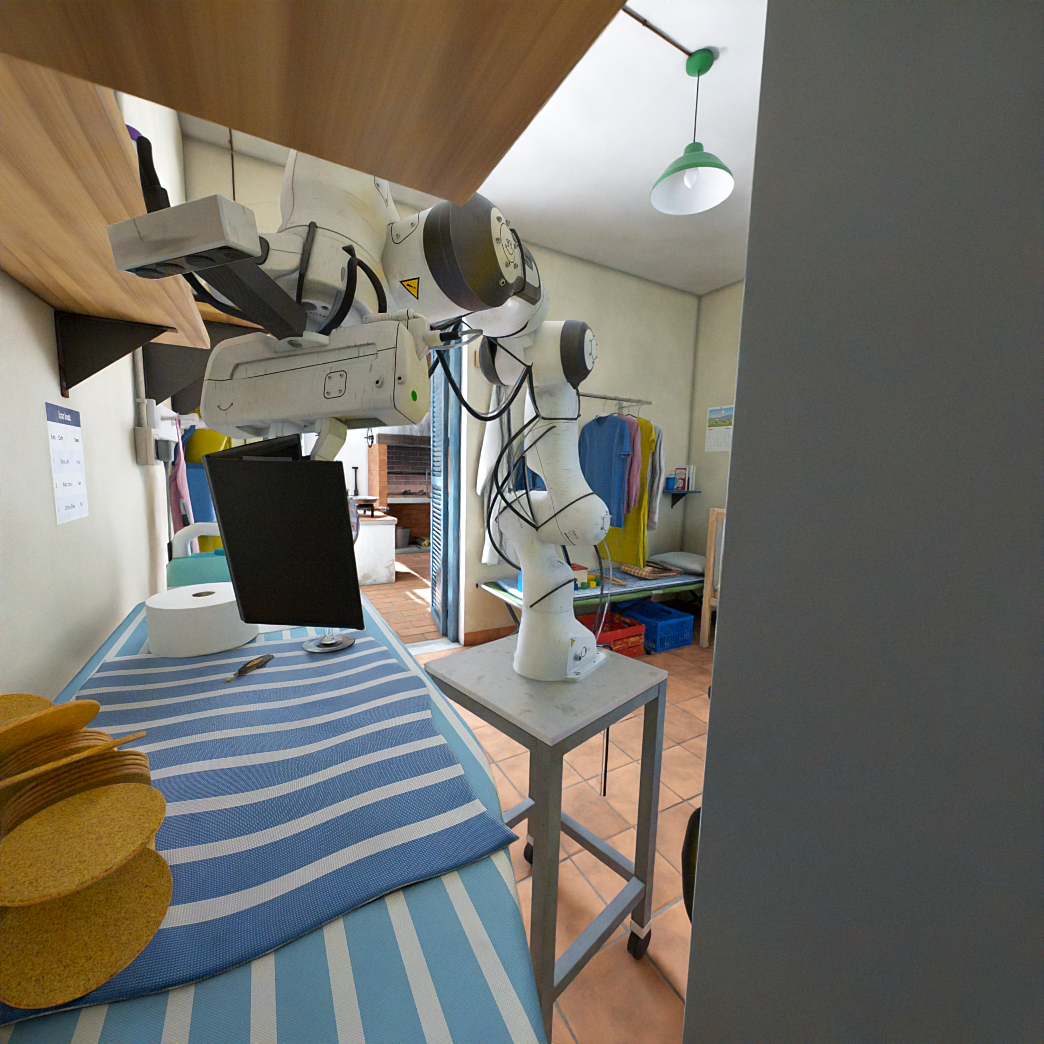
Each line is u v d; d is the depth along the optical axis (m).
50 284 0.534
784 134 0.204
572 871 1.310
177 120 1.860
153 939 0.254
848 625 0.189
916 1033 0.173
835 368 0.189
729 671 0.238
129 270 0.281
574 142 1.964
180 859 0.308
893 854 0.178
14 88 0.252
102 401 0.810
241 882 0.292
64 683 0.612
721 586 0.240
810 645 0.202
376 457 5.840
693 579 3.079
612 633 2.726
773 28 0.206
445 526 3.014
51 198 0.357
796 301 0.202
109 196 0.352
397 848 0.321
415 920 0.271
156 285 0.528
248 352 0.378
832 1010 0.200
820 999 0.204
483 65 0.093
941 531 0.162
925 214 0.162
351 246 0.363
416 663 0.631
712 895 0.252
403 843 0.326
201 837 0.326
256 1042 0.212
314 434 5.946
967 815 0.158
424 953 0.253
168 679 0.562
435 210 0.410
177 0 0.082
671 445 3.661
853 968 0.192
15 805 0.284
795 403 0.204
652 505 2.970
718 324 3.479
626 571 3.198
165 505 1.309
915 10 0.163
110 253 0.450
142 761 0.329
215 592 0.690
